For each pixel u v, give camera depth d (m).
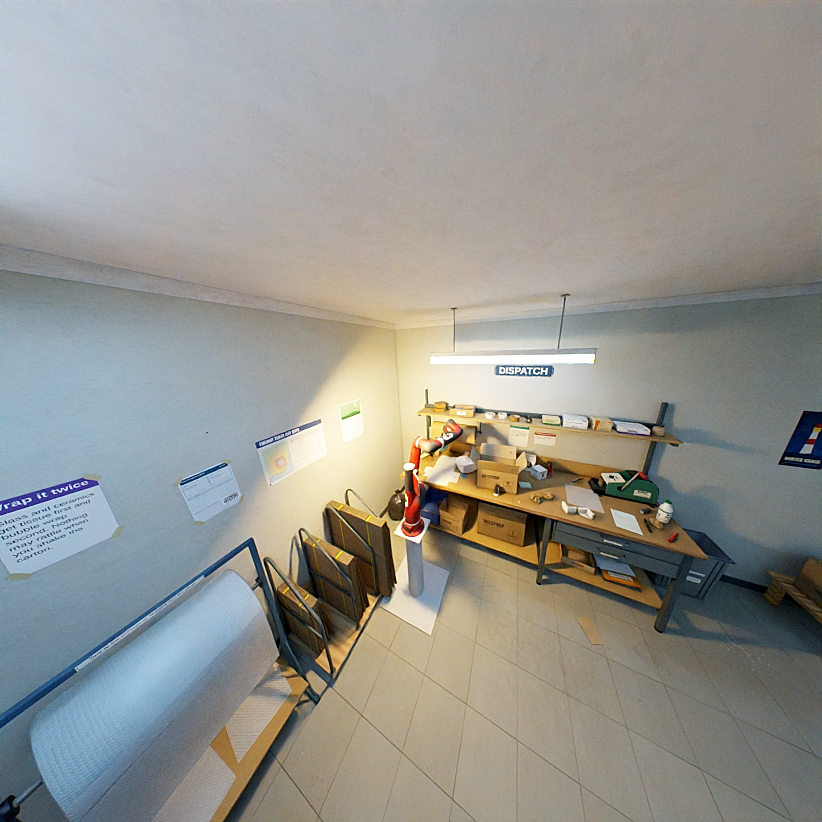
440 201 0.490
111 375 0.828
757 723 1.184
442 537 2.424
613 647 1.499
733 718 1.203
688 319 1.582
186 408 1.026
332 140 0.342
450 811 0.982
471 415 2.239
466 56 0.249
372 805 1.000
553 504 1.761
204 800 0.939
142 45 0.233
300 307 1.483
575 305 1.777
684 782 1.031
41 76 0.255
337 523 1.830
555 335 1.965
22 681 0.716
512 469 1.807
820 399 1.420
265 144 0.346
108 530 0.849
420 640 1.566
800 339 1.392
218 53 0.241
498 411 2.317
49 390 0.720
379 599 1.834
